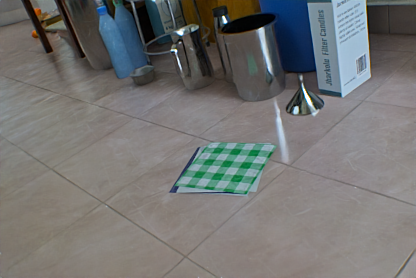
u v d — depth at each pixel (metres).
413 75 1.090
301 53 1.249
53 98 1.742
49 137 1.391
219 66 1.537
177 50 1.358
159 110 1.338
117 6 1.675
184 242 0.779
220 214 0.820
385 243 0.654
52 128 1.453
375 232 0.678
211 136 1.100
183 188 0.924
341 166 0.847
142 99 1.461
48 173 1.168
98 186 1.035
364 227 0.693
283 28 1.234
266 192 0.840
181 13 2.007
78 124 1.420
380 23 1.369
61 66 2.170
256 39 1.097
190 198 0.891
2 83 2.199
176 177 0.976
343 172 0.829
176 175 0.983
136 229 0.850
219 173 0.934
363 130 0.936
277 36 1.135
